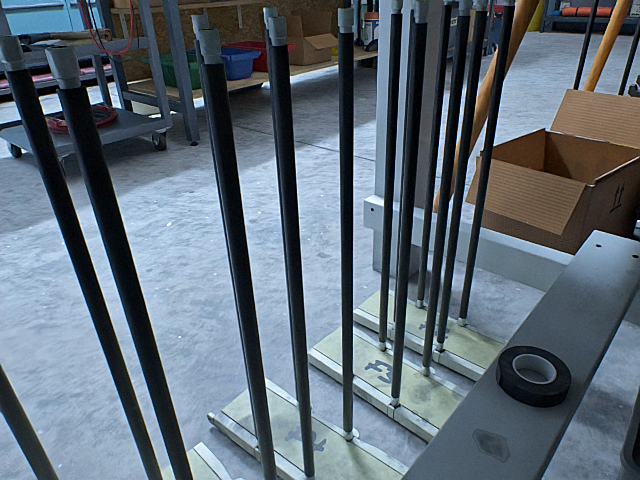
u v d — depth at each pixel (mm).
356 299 1013
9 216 1437
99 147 254
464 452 425
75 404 788
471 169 1639
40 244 1276
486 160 719
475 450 426
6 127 1900
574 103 1237
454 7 3141
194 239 1271
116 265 286
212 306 1010
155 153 1909
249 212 1404
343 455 657
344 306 555
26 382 836
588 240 740
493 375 503
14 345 923
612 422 721
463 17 510
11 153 1919
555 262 762
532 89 2653
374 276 1087
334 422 739
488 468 410
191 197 1514
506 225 1115
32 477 674
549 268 773
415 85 485
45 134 314
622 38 4264
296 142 1969
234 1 2294
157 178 1669
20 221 1404
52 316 999
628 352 848
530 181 1019
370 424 733
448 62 3500
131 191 1574
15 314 1009
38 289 1089
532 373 504
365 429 725
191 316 982
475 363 800
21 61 292
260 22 2596
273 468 486
